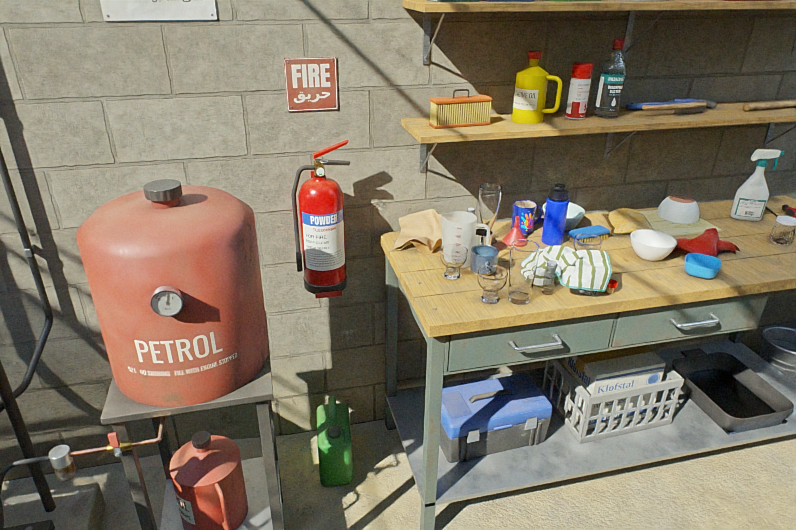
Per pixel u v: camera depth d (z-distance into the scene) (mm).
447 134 1732
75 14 1569
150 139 1759
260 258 2022
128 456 1435
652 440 2151
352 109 1863
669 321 1770
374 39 1782
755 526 2031
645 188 2276
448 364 1648
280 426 2382
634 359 2152
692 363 2481
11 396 1677
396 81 1856
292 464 2270
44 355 1995
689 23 2005
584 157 2148
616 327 1733
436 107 1760
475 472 2009
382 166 1975
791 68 2186
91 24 1588
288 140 1860
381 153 1954
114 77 1660
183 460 1672
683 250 1941
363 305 2211
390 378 2315
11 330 1927
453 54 1860
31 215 1777
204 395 1394
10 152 1684
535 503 2112
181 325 1292
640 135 2162
